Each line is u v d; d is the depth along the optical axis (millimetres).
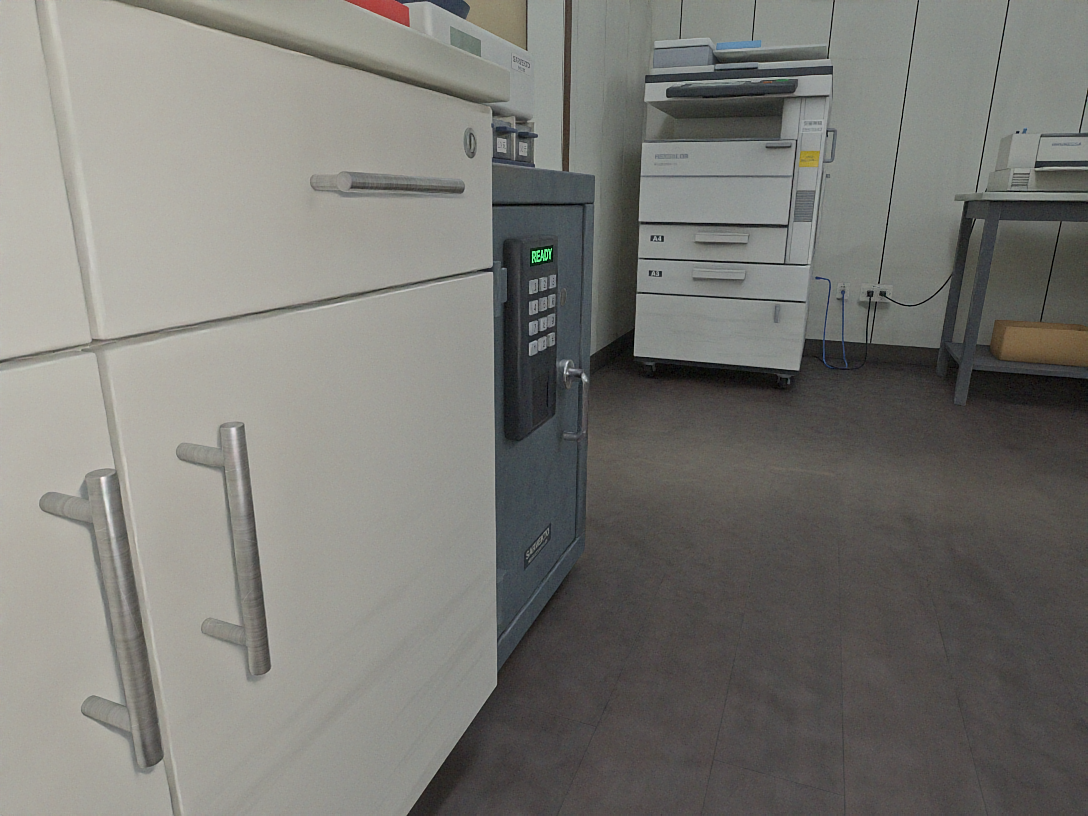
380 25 479
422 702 689
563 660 1054
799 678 1020
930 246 2892
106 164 331
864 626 1148
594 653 1071
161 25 349
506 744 890
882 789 828
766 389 2599
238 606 442
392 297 564
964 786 834
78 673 346
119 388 349
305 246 463
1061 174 2217
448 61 566
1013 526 1512
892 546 1417
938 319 2948
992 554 1390
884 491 1688
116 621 317
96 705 346
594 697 976
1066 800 816
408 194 569
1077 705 972
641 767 857
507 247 844
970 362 2374
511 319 867
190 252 380
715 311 2537
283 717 495
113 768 370
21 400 306
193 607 408
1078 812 800
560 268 1044
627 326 3246
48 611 328
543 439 1056
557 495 1147
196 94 372
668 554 1375
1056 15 2563
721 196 2412
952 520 1537
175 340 377
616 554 1372
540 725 923
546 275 923
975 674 1034
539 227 950
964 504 1620
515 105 1003
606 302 2883
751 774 848
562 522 1188
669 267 2556
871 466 1848
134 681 327
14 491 308
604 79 2546
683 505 1597
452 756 870
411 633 653
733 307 2511
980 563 1354
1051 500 1648
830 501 1628
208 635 421
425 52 534
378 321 549
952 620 1167
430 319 623
